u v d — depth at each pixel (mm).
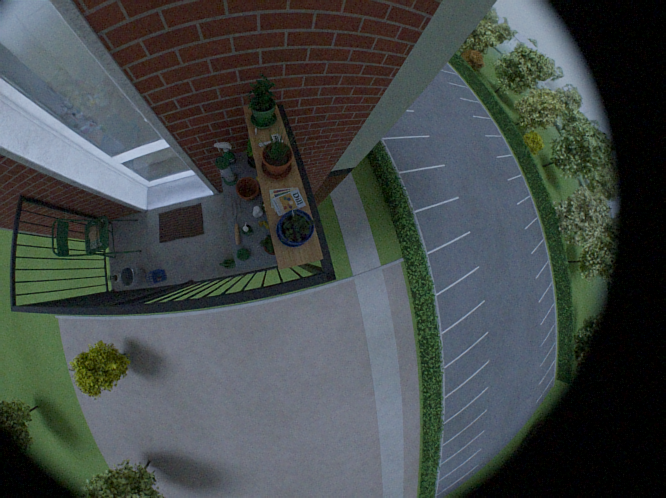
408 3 353
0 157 406
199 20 390
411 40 511
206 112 814
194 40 453
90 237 1271
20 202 725
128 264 1674
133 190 1631
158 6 305
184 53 489
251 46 531
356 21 455
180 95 667
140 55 431
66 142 826
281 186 649
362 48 577
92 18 247
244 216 1017
